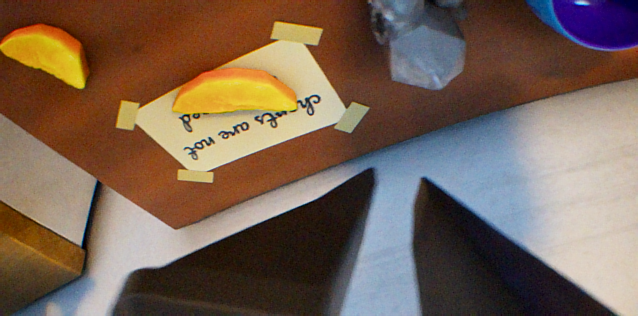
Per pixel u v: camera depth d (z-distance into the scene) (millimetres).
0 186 502
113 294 590
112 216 654
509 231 384
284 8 303
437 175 432
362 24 322
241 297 63
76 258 614
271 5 299
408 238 424
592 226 354
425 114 411
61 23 268
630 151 356
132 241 607
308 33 325
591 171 368
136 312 63
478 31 328
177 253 555
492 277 84
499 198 397
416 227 129
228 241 74
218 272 65
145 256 583
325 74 365
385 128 426
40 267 586
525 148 401
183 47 323
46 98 336
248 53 338
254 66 350
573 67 355
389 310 409
